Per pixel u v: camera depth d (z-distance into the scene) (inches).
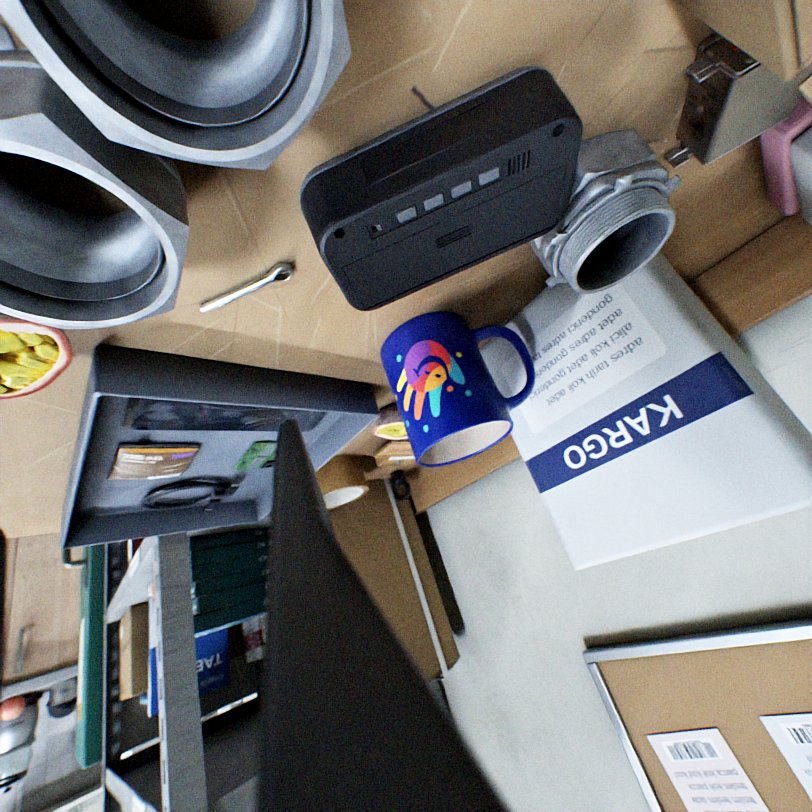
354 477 19.63
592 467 11.29
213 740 35.40
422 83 6.29
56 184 5.88
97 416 10.79
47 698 76.45
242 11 4.92
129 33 4.27
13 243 5.39
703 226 12.44
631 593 17.57
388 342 12.02
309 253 8.46
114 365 8.69
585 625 19.03
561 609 19.97
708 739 14.85
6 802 67.69
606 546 10.95
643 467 10.22
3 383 7.39
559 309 12.17
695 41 7.13
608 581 18.33
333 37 3.74
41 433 10.83
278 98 4.31
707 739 14.87
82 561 44.01
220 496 17.83
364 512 24.06
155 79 4.30
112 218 6.41
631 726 16.89
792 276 13.31
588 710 18.75
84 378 9.54
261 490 20.37
